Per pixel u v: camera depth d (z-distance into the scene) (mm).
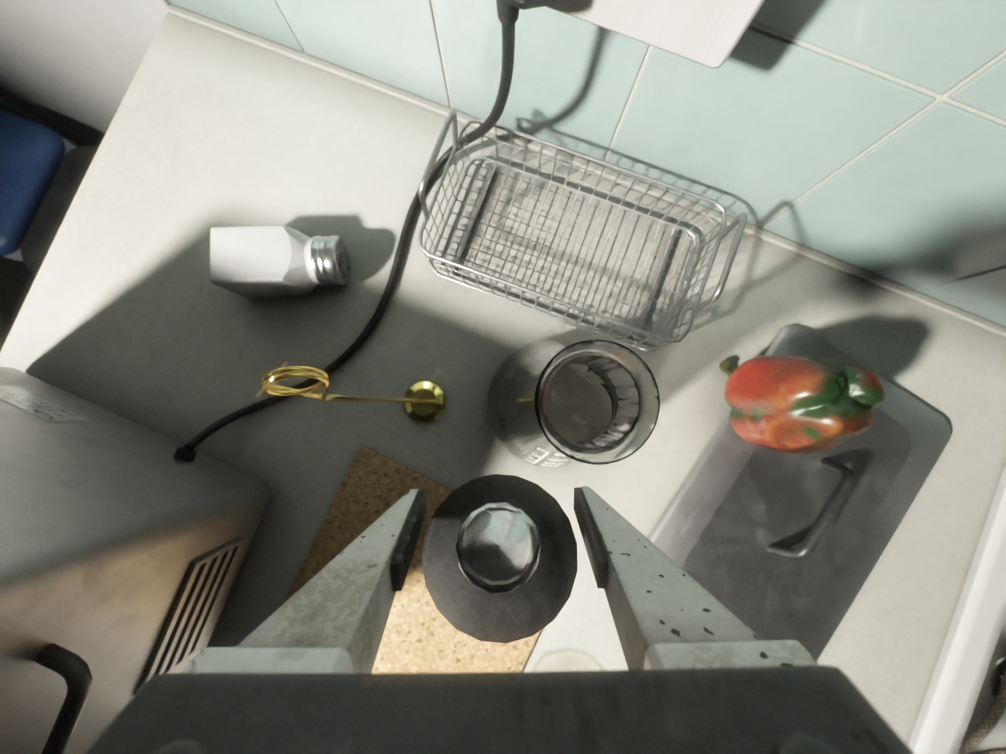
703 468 331
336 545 336
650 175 337
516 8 180
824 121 232
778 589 320
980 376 339
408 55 314
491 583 89
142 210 361
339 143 362
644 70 248
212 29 370
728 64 223
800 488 325
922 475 327
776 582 321
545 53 264
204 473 296
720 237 289
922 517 333
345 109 364
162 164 364
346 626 69
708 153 290
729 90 238
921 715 320
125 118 367
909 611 328
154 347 353
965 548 330
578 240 352
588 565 335
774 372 274
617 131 307
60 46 576
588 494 113
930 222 268
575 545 113
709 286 348
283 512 342
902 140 224
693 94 250
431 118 362
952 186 237
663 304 339
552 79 283
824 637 320
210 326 353
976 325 339
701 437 340
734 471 327
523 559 91
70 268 359
